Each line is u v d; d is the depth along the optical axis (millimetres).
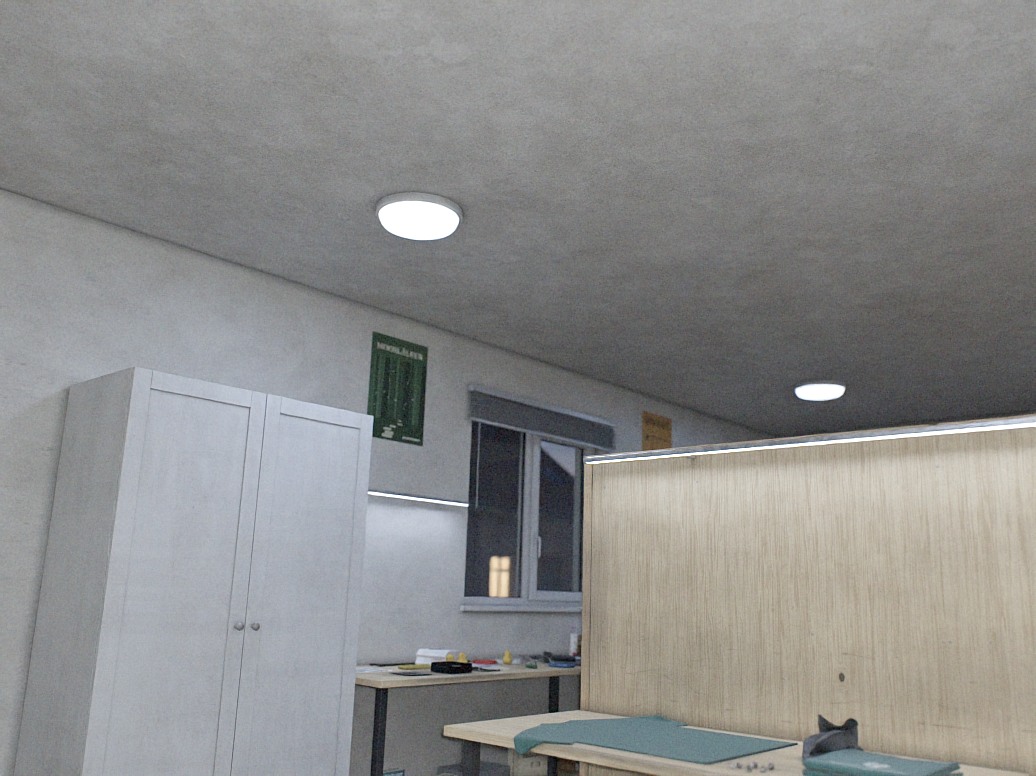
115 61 2741
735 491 3093
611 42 2563
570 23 2484
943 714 2532
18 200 3721
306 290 4743
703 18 2443
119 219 3947
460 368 5528
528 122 3015
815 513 2888
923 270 4228
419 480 5166
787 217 3694
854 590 2761
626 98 2849
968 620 2534
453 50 2627
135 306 4037
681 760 2377
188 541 3472
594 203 3623
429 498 5018
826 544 2846
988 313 4815
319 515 3934
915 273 4270
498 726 2865
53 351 3750
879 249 3995
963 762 2476
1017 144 3051
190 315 4231
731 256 4135
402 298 4895
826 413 7510
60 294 3800
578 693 5975
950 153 3127
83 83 2869
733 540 3063
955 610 2561
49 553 3596
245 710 3552
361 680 4022
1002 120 2904
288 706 3705
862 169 3264
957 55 2569
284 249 4236
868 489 2789
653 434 7027
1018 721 2407
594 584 3416
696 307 4879
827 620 2799
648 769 2338
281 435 3841
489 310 5053
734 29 2486
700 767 2288
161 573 3377
